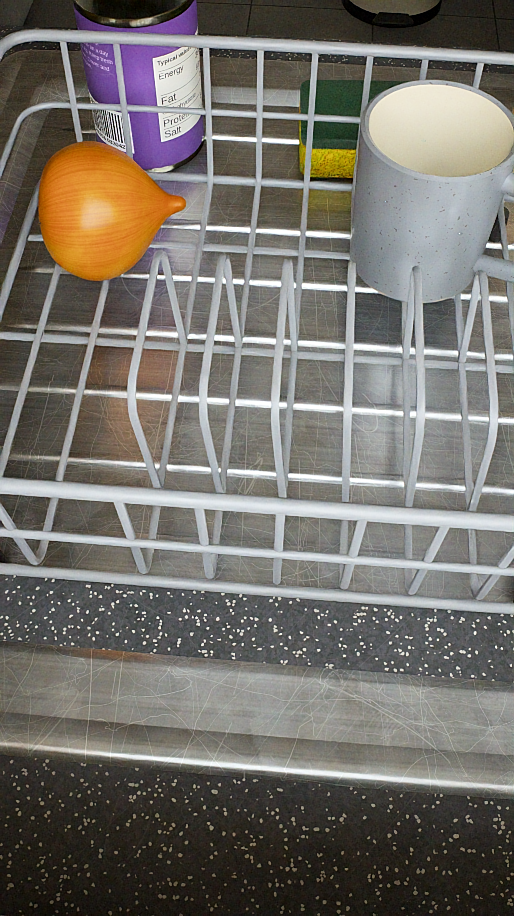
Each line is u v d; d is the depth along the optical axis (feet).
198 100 1.804
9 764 1.198
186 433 1.512
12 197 1.829
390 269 1.496
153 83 1.678
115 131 1.786
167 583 1.267
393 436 1.509
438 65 2.073
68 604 1.327
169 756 1.192
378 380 1.574
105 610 1.322
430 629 1.306
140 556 1.192
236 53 2.096
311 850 1.139
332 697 1.242
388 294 1.550
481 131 1.461
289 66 2.046
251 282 1.697
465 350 1.462
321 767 1.184
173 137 1.803
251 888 1.114
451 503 1.437
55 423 1.523
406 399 1.447
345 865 1.129
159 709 1.233
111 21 1.565
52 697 1.241
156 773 1.192
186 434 1.511
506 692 1.246
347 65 2.049
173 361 1.597
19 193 1.844
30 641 1.295
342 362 1.597
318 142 1.774
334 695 1.244
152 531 1.314
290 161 1.899
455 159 1.537
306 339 1.614
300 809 1.167
